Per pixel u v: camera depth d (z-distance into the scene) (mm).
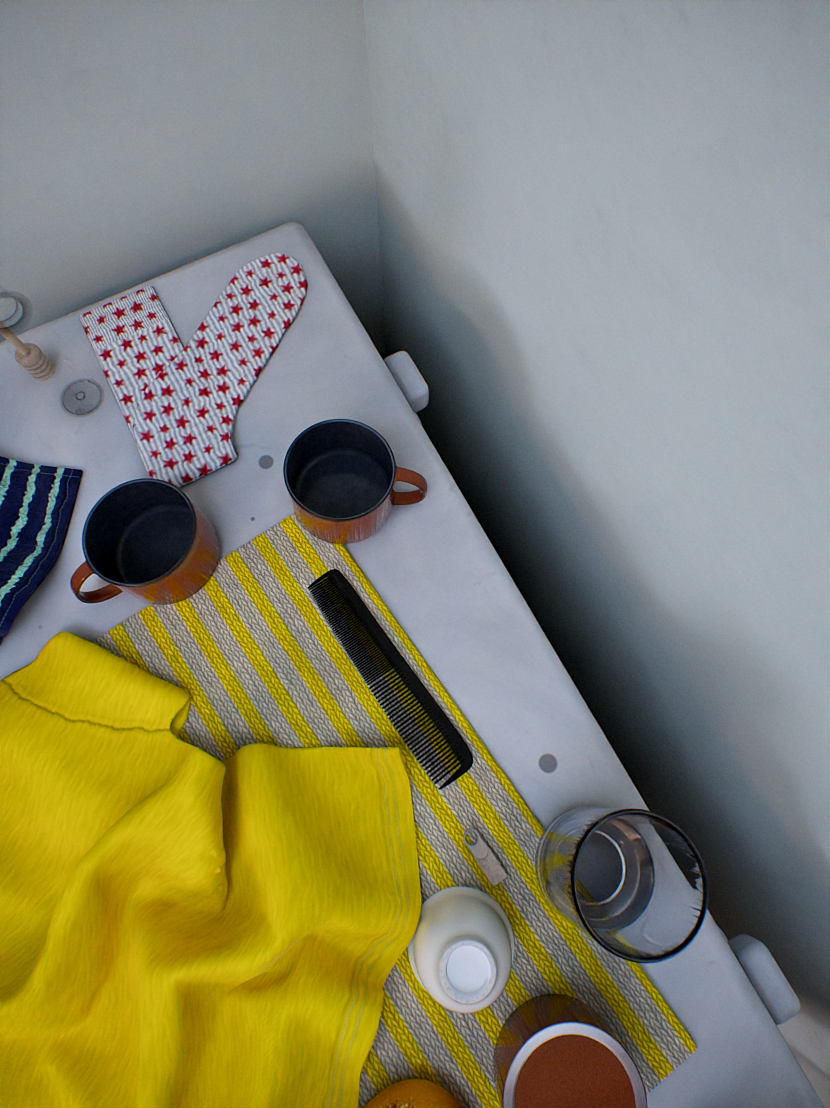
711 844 713
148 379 570
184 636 510
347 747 475
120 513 514
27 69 469
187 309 595
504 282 544
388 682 502
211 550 509
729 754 570
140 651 506
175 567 470
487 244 540
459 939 401
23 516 529
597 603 690
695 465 421
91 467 551
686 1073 436
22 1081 418
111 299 599
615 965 450
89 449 556
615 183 367
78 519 538
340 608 515
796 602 393
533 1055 391
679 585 513
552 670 509
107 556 510
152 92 523
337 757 479
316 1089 417
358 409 569
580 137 376
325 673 503
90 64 486
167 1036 392
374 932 433
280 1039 403
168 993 393
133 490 502
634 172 350
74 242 602
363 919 424
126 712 479
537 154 421
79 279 638
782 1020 467
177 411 558
